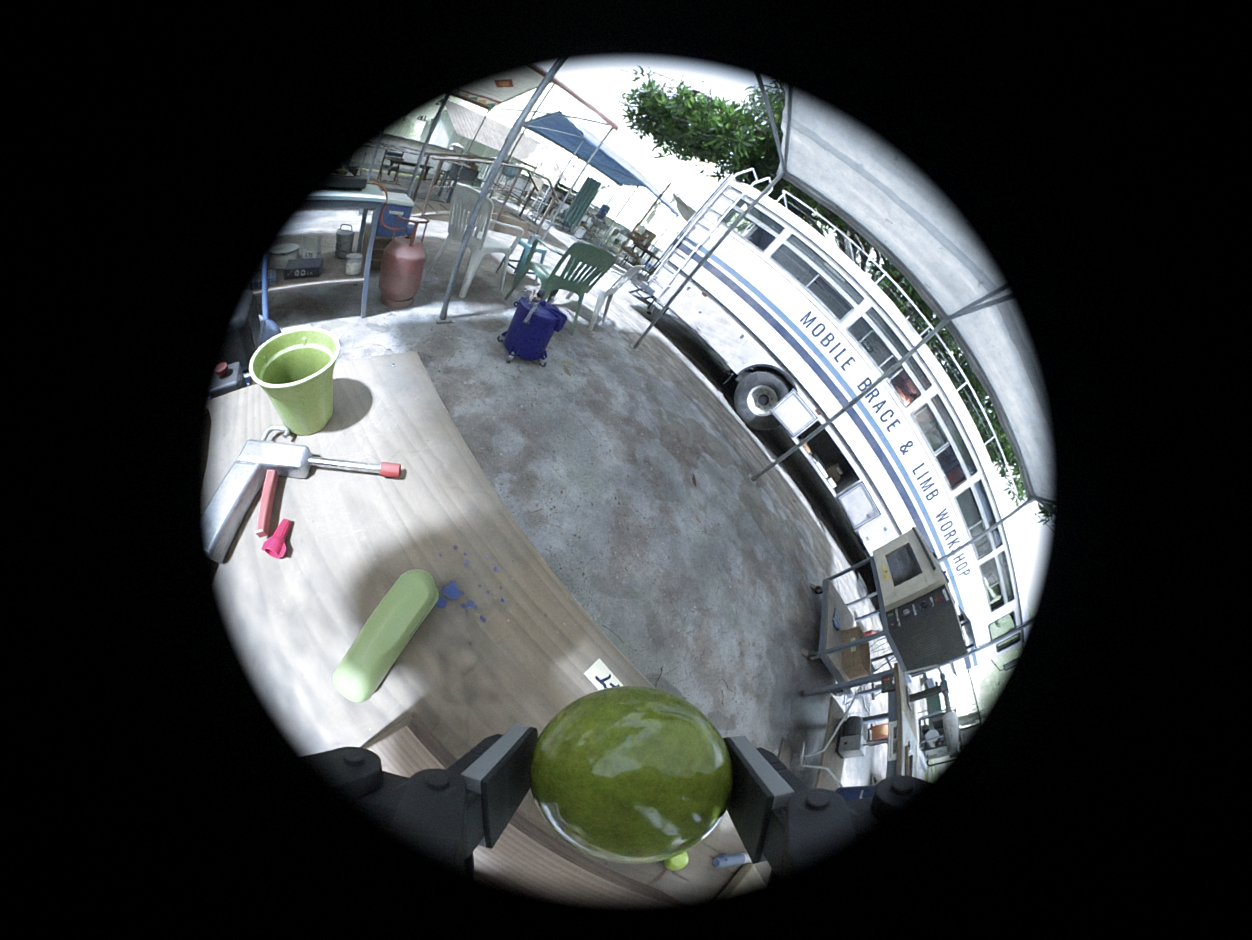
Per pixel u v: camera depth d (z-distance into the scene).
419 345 1.307
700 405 3.215
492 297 2.048
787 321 3.032
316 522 0.162
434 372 1.282
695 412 2.985
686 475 2.128
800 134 0.960
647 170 13.445
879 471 2.956
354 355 1.001
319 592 0.139
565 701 0.213
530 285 2.624
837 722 1.253
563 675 0.228
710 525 1.945
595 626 0.277
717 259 3.169
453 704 0.161
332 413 0.209
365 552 0.182
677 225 18.578
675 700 0.063
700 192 16.716
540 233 4.754
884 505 3.015
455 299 1.739
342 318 1.029
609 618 1.131
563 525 1.271
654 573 1.415
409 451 0.257
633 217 12.352
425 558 0.216
